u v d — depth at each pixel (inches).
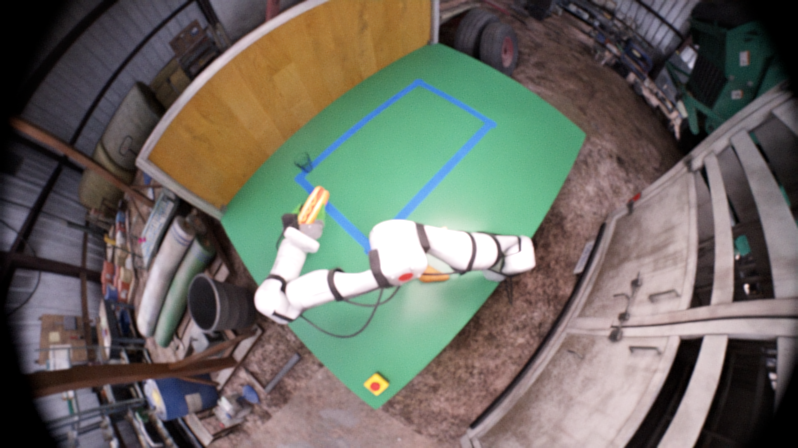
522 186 41.94
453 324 35.51
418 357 34.14
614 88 102.68
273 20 22.51
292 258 21.61
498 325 66.62
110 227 71.01
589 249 60.16
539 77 99.45
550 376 37.85
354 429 57.04
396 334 35.42
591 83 101.41
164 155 22.62
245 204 43.48
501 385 60.29
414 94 49.75
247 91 30.91
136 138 81.06
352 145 45.99
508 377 60.97
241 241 41.05
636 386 13.84
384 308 36.74
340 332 35.72
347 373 33.55
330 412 59.16
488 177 42.69
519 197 41.30
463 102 48.58
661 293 18.90
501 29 70.16
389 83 51.35
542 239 73.86
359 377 33.32
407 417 58.57
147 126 88.35
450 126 46.47
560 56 109.40
